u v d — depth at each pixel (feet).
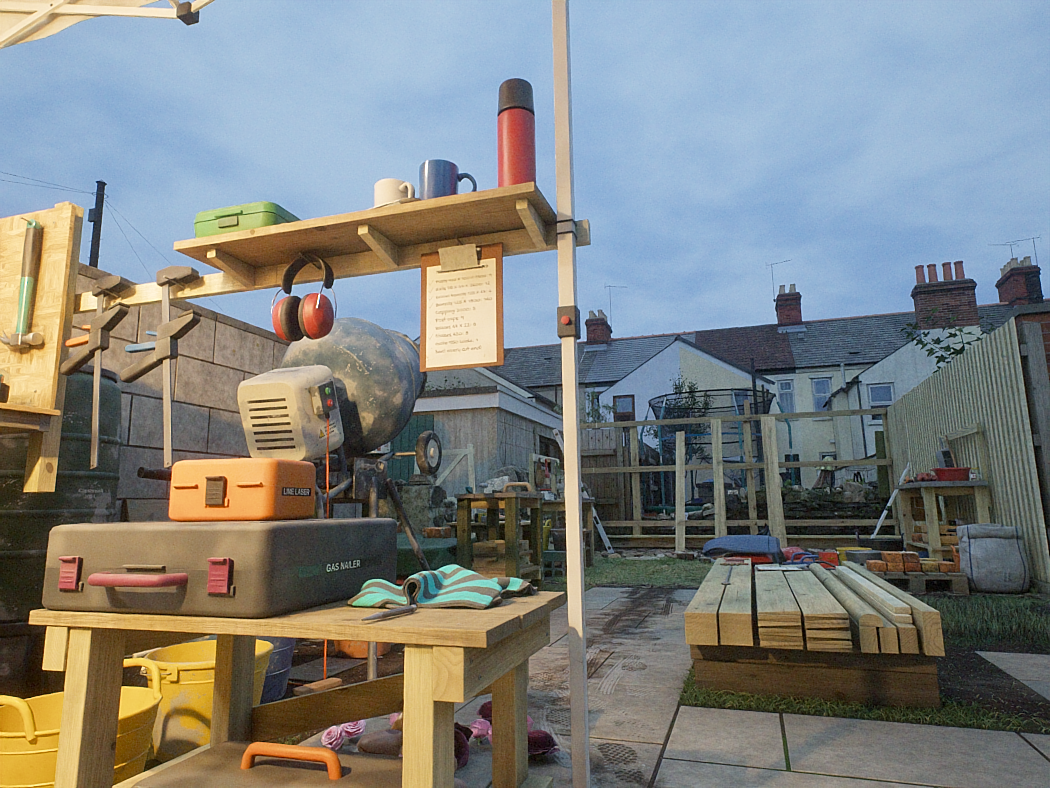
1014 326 15.483
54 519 6.928
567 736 6.114
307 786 3.453
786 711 6.777
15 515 6.754
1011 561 15.026
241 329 11.860
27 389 5.415
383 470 9.684
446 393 24.736
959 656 9.131
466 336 4.408
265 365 12.402
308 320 4.567
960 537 15.755
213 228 4.781
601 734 6.140
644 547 33.364
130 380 5.144
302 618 3.301
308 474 4.420
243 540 3.369
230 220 4.721
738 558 13.917
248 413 8.286
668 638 10.543
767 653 7.372
